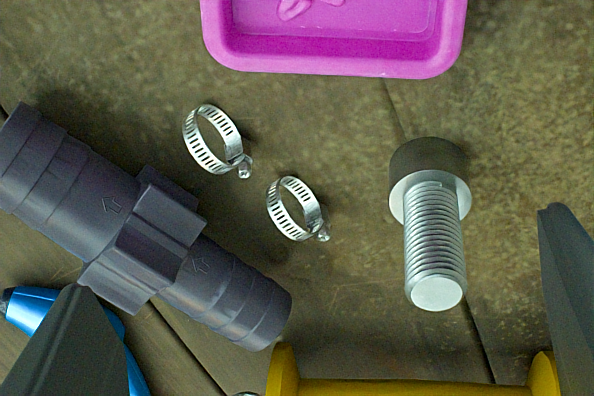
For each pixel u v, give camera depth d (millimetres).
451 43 213
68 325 74
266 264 318
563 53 235
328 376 371
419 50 224
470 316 336
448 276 219
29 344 72
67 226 253
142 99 265
